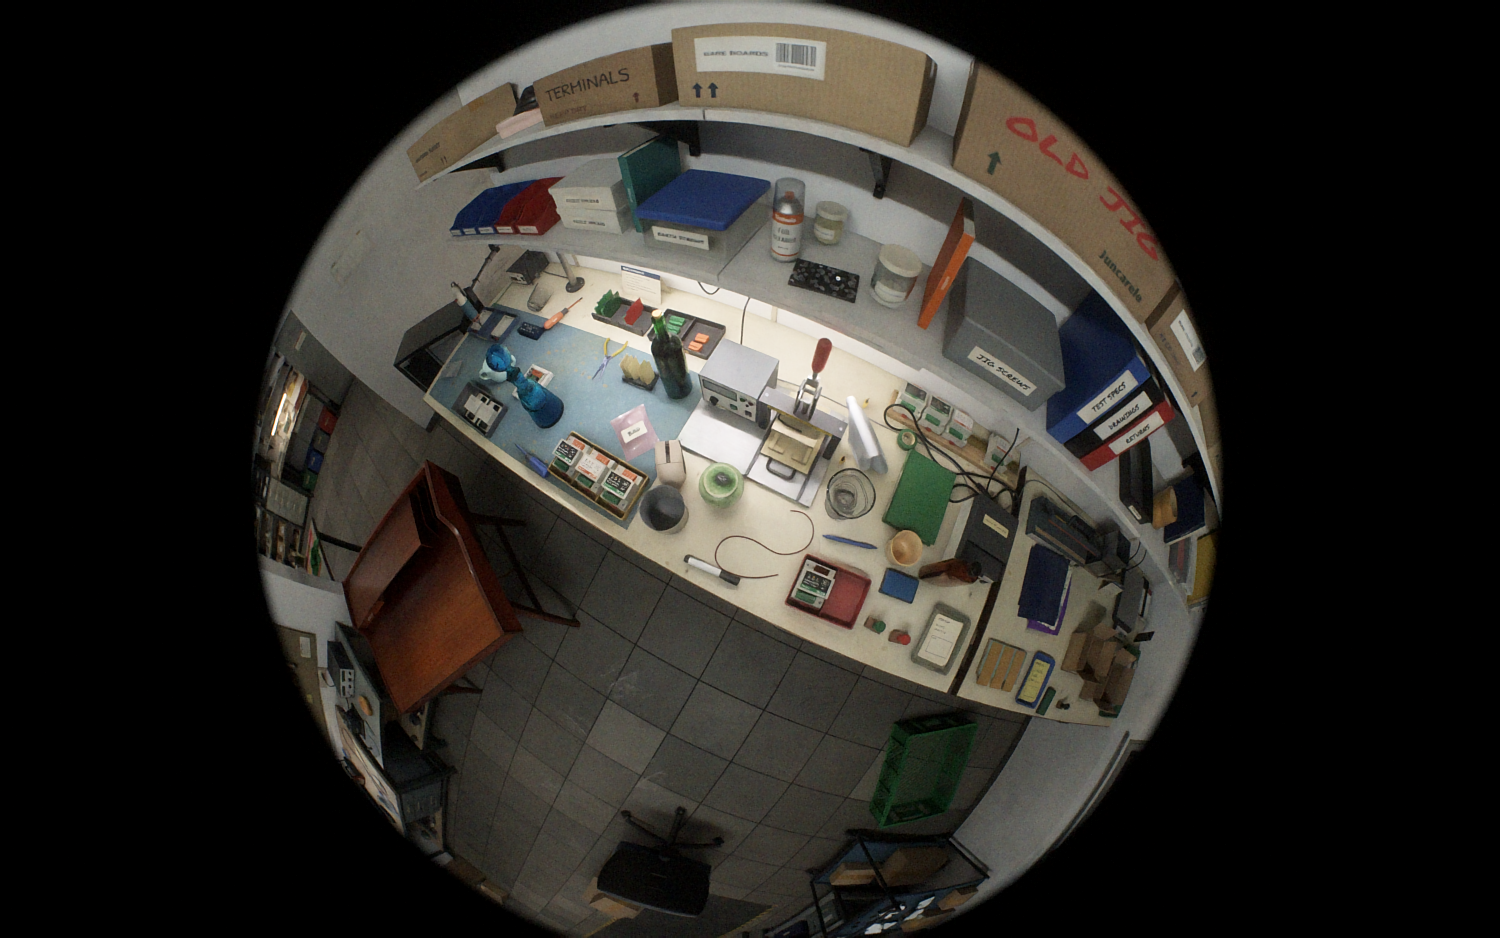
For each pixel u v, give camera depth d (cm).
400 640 93.9
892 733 146.7
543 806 132.0
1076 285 38.9
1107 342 31.4
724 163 59.5
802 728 151.8
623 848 92.9
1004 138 14.3
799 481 91.4
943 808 111.5
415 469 195.4
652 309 106.4
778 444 93.0
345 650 82.1
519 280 115.5
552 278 118.1
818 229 59.2
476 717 148.8
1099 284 20.3
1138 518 43.0
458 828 106.7
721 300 109.2
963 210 36.8
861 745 147.0
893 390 98.5
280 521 125.7
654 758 147.7
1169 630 48.6
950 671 77.4
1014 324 44.3
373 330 115.0
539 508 185.6
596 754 147.2
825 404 98.7
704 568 86.0
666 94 28.0
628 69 21.3
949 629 80.1
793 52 15.6
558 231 68.2
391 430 206.9
